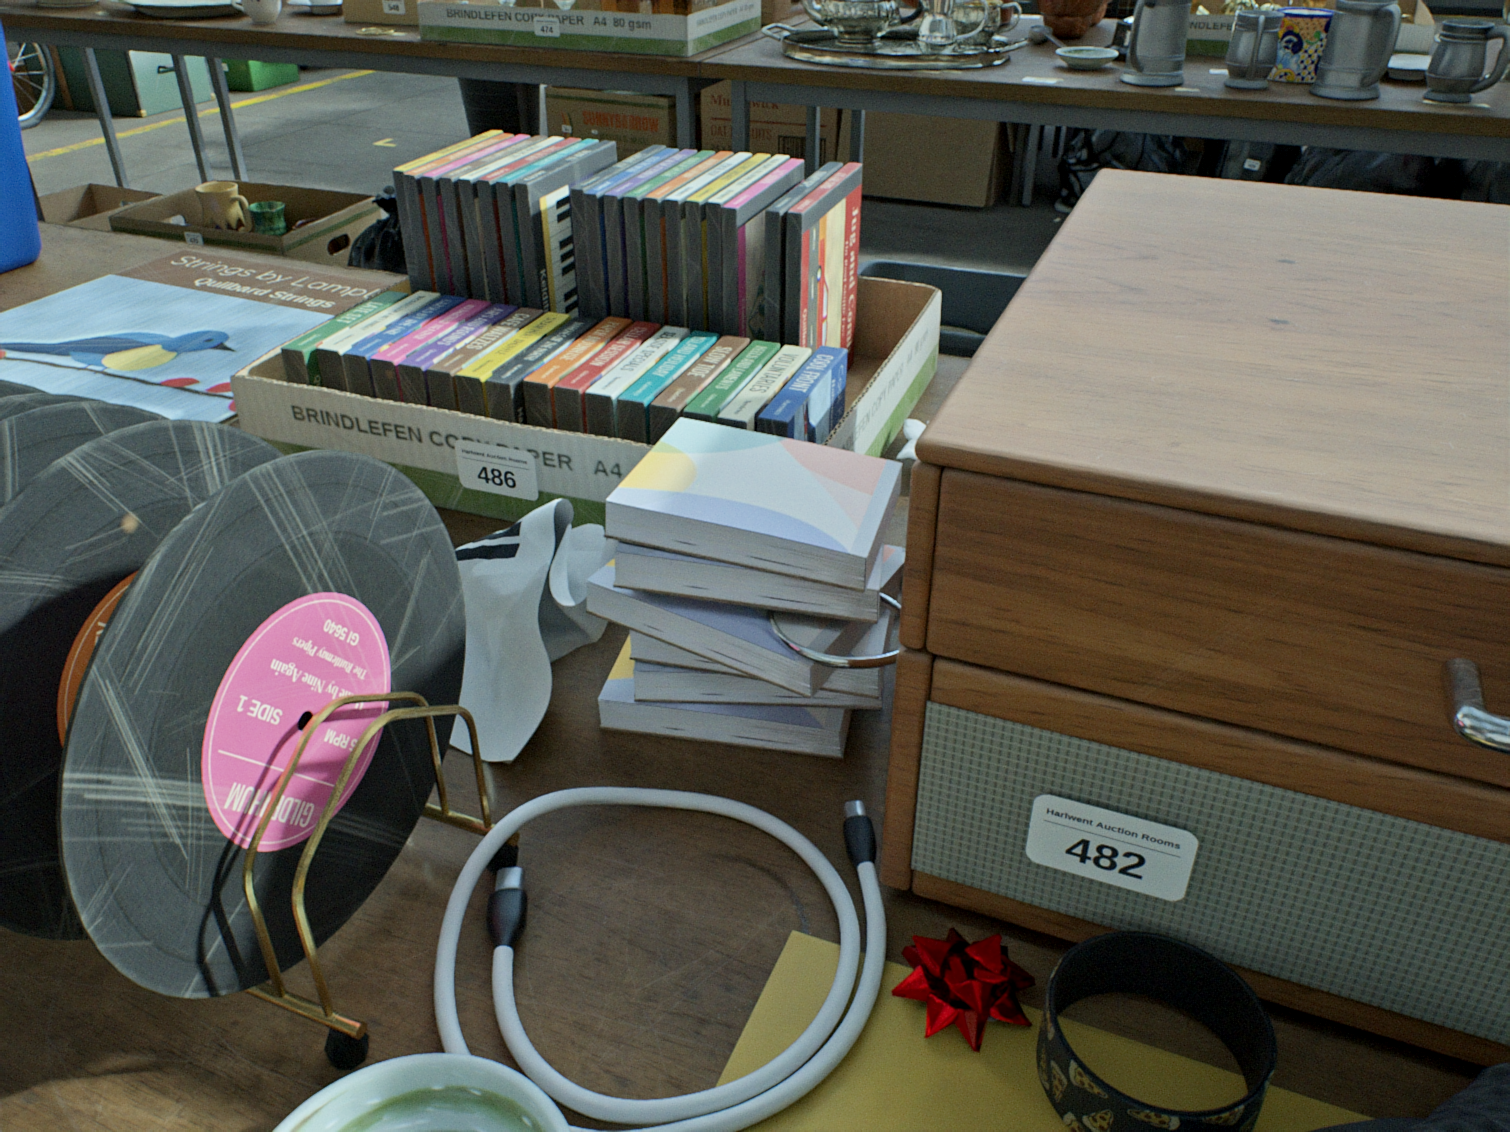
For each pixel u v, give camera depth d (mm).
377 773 423
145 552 380
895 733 394
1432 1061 382
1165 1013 398
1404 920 352
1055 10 2123
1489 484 314
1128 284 450
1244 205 542
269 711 365
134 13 2501
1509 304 430
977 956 394
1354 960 366
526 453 644
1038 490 331
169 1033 392
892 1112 363
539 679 501
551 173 768
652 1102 360
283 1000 381
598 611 502
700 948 421
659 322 755
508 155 811
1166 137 3582
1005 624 356
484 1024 395
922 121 3766
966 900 418
